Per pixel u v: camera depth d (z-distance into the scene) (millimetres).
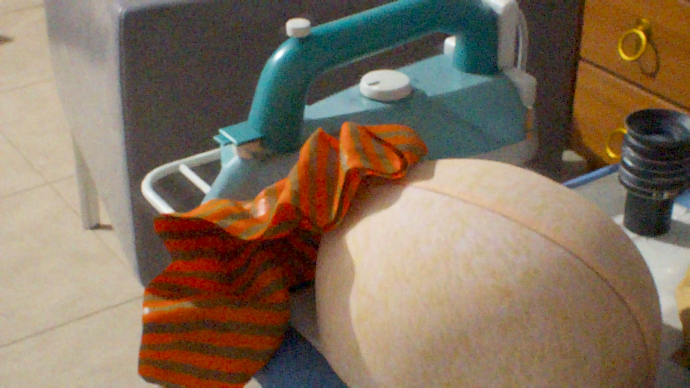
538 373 593
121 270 2287
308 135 840
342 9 1615
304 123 844
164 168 932
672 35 2089
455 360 601
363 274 629
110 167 1706
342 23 831
